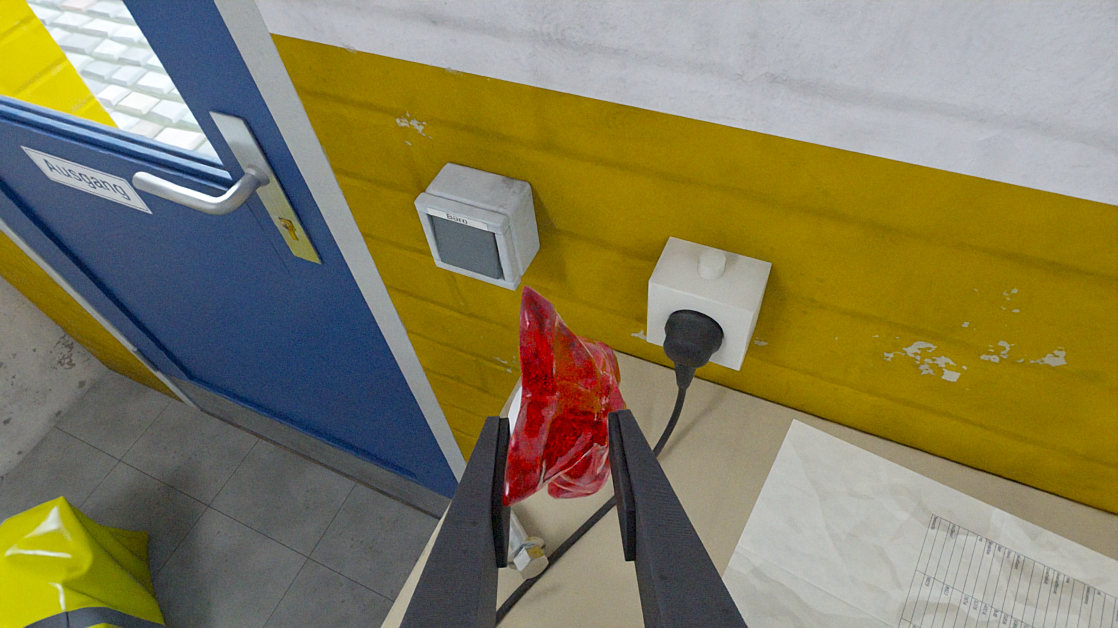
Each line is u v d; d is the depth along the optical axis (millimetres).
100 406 1799
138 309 1317
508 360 748
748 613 483
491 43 418
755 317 473
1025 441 486
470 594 100
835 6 314
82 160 844
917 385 490
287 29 489
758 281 451
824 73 341
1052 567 482
